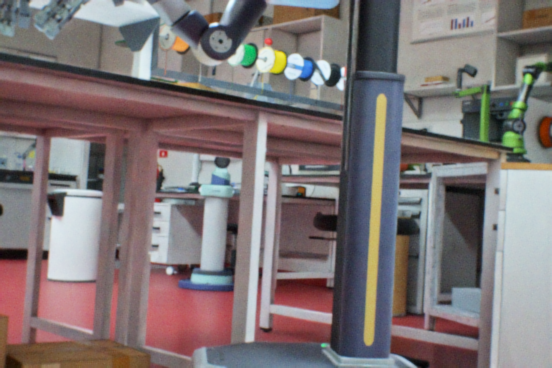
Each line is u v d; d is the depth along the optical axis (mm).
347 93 1791
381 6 1726
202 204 7498
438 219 4065
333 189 6419
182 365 2282
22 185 7625
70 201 5714
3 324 1864
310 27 6542
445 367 3107
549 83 4778
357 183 1696
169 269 6809
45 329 2867
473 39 5580
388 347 1693
